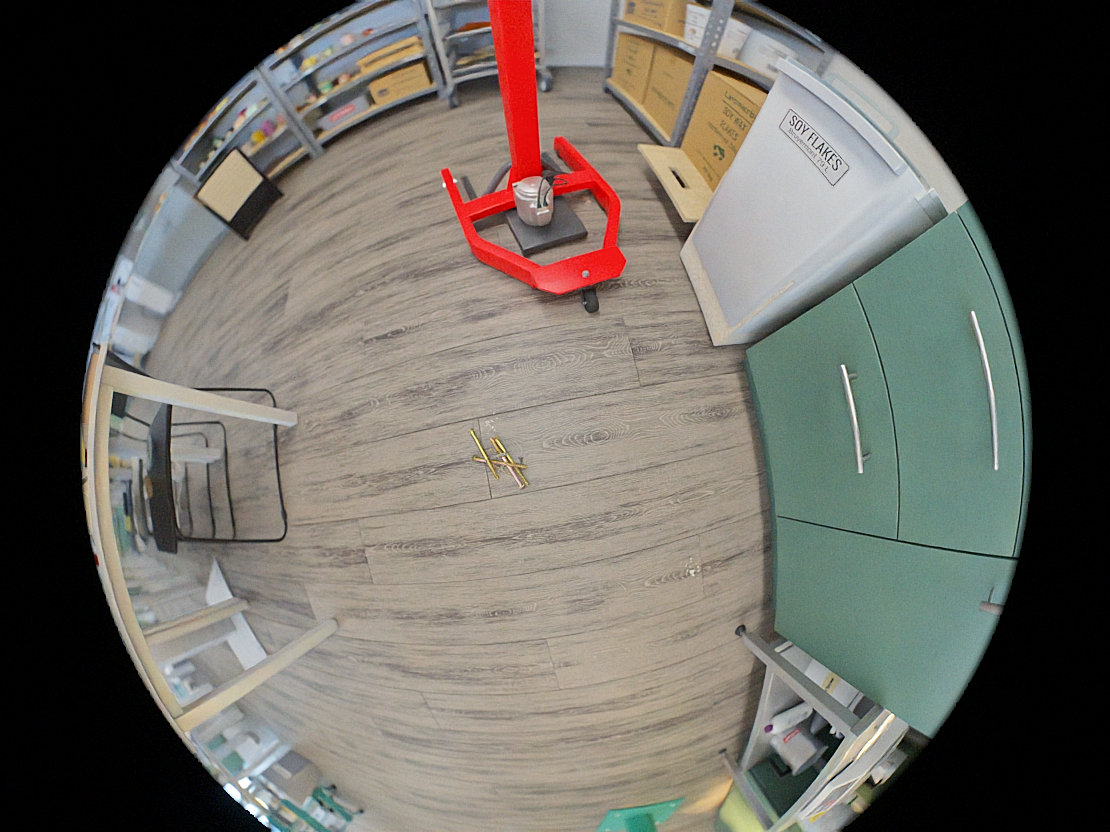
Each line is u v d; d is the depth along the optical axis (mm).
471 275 710
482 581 654
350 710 608
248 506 665
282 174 826
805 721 442
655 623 644
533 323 698
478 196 735
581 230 681
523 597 651
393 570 655
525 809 566
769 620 636
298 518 664
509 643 642
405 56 395
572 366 690
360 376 693
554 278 609
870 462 280
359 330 702
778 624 522
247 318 721
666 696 623
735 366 690
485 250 627
